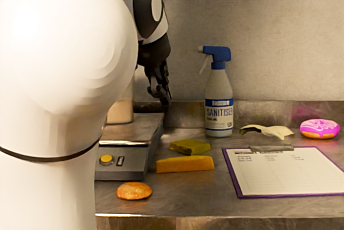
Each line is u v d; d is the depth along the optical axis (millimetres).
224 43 1232
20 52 252
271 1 1196
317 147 1023
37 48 252
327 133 1087
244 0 1203
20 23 251
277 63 1227
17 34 251
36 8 253
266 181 788
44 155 312
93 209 386
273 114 1236
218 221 658
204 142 1037
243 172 843
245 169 862
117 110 1028
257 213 659
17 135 297
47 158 311
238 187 766
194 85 1264
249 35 1220
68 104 273
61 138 305
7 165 314
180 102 1257
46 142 303
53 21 253
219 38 1231
